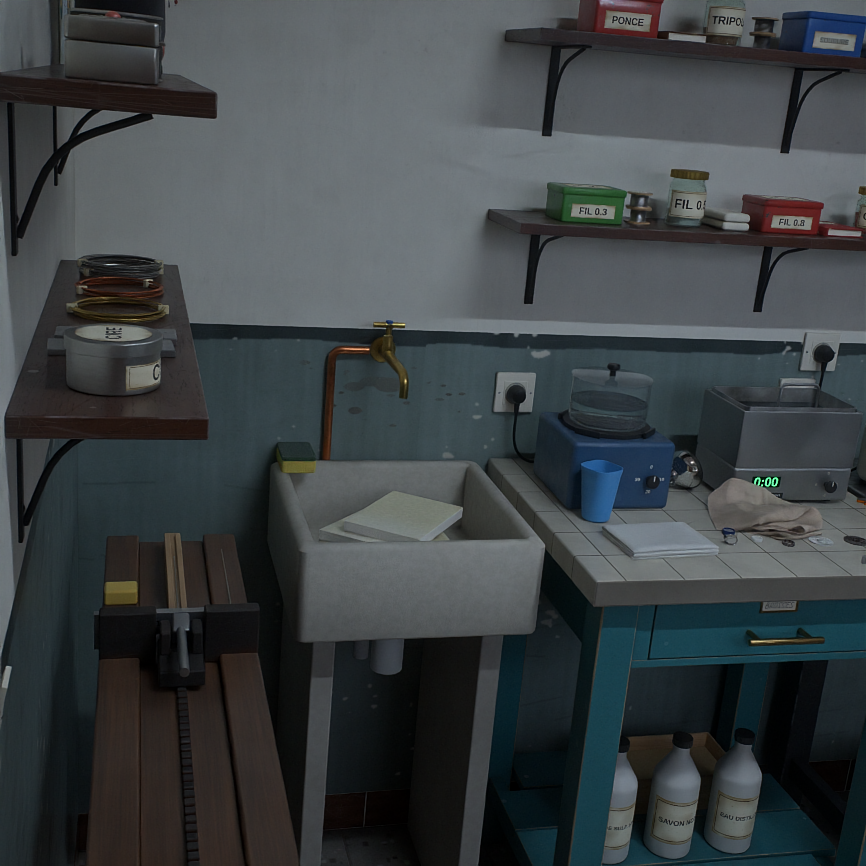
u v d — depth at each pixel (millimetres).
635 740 2503
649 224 2161
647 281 2325
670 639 1913
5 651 951
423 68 2095
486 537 2180
